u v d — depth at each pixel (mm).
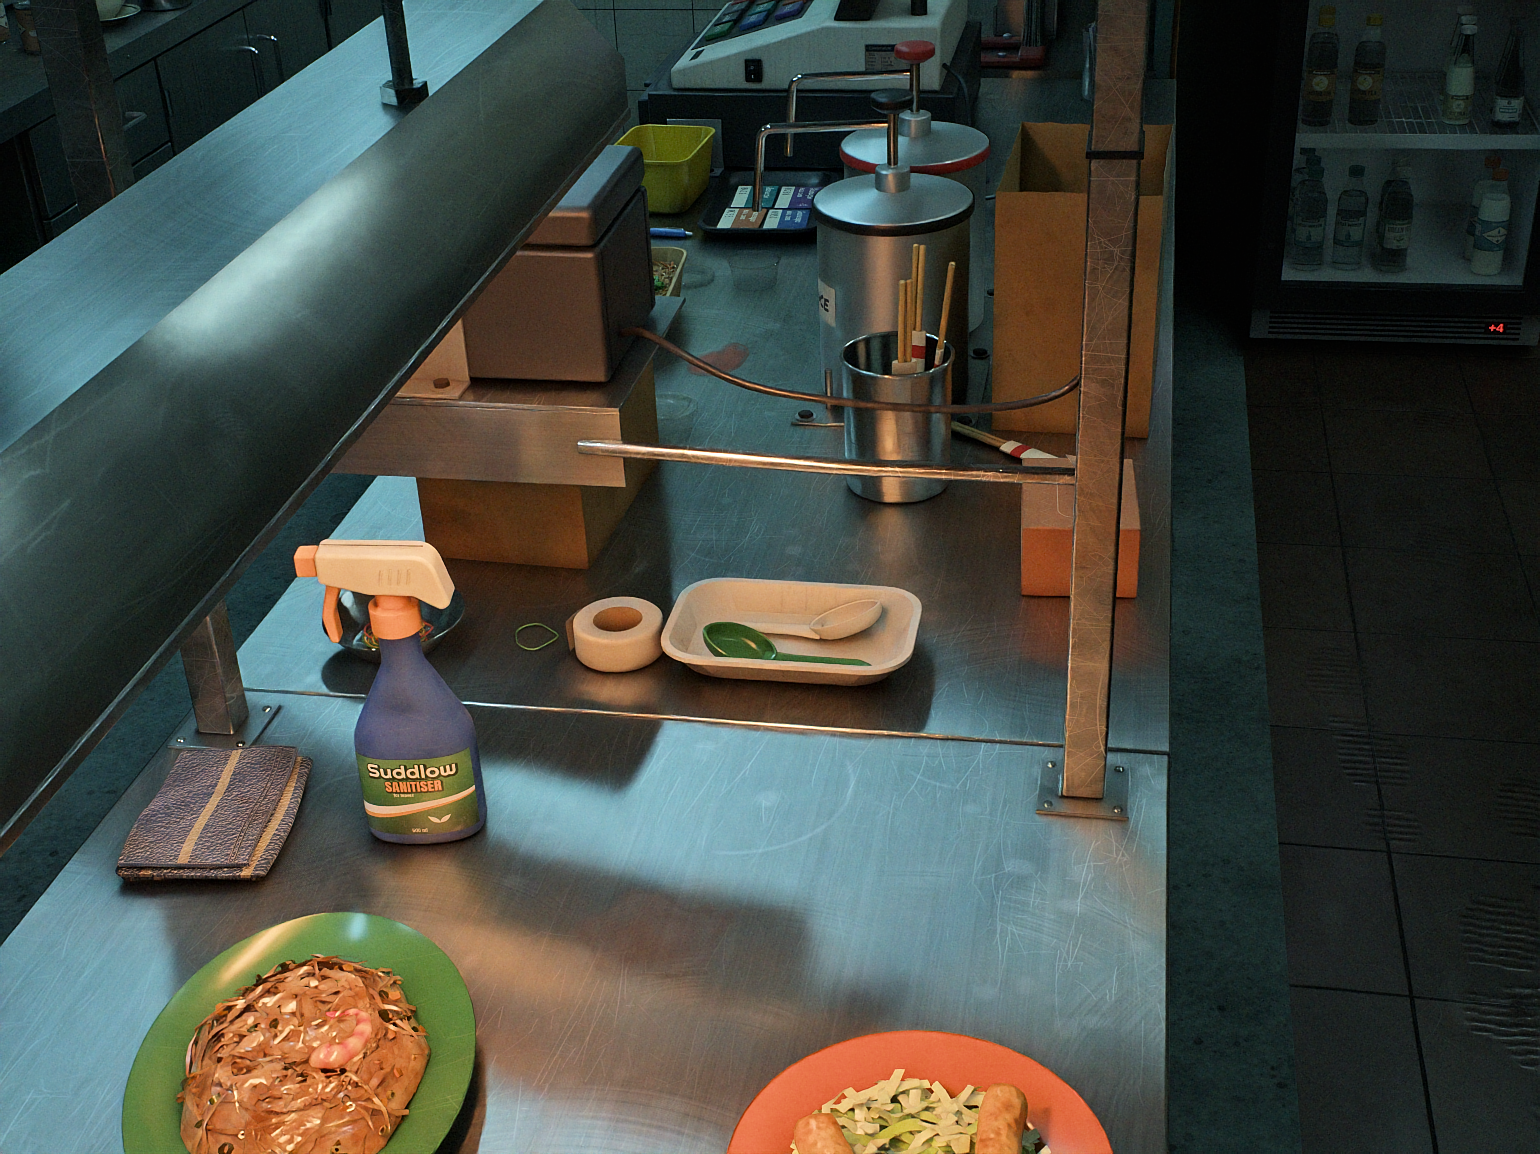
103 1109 1122
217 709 1440
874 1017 1160
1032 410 1852
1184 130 4645
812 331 2108
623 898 1268
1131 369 1811
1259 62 4464
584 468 1313
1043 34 3036
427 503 1666
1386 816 2776
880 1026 1153
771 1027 1156
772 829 1326
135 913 1277
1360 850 2711
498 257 888
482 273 867
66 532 566
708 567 1654
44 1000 1206
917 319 1733
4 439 574
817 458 1262
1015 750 1397
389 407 1318
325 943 1215
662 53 4786
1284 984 2479
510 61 972
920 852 1297
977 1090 1084
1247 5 4477
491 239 877
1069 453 1818
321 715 1476
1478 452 3775
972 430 1854
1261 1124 2272
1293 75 3914
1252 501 3636
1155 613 1556
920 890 1262
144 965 1231
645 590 1624
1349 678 3094
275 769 1386
